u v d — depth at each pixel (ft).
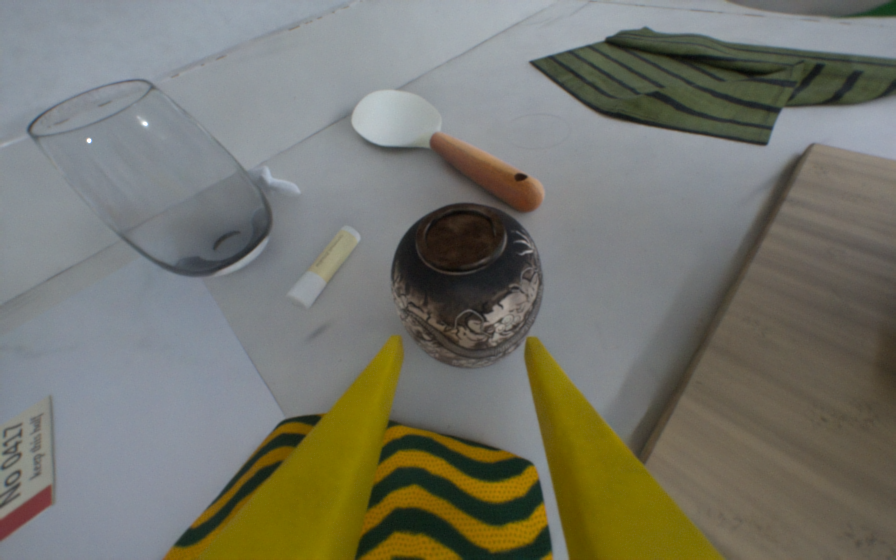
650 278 0.622
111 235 0.907
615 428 0.479
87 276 0.854
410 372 0.574
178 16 0.820
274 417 0.554
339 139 1.112
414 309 0.442
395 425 0.473
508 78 1.218
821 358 0.467
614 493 0.190
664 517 0.177
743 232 0.657
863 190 0.638
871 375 0.446
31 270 0.832
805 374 0.457
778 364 0.470
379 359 0.323
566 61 1.228
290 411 0.561
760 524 0.372
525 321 0.462
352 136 1.113
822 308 0.510
